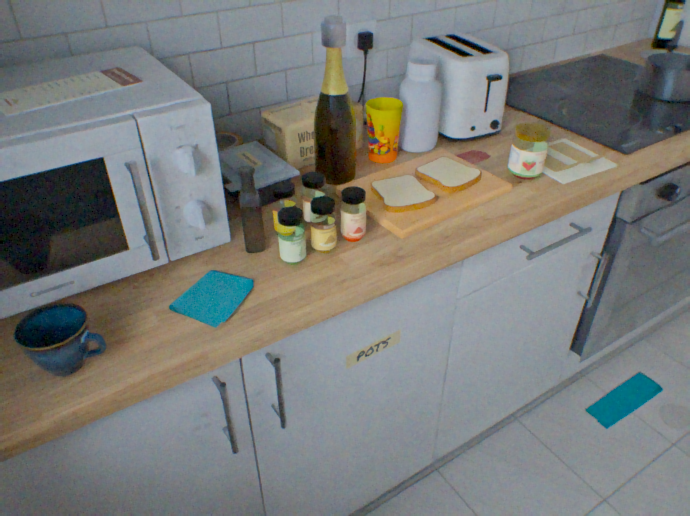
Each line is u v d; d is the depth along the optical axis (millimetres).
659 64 1645
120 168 827
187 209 908
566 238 1224
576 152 1309
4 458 709
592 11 1833
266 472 1112
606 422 1797
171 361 793
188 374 810
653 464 1684
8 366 787
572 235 1233
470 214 1101
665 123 1433
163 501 984
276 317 865
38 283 846
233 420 978
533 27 1721
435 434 1443
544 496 1603
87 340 743
